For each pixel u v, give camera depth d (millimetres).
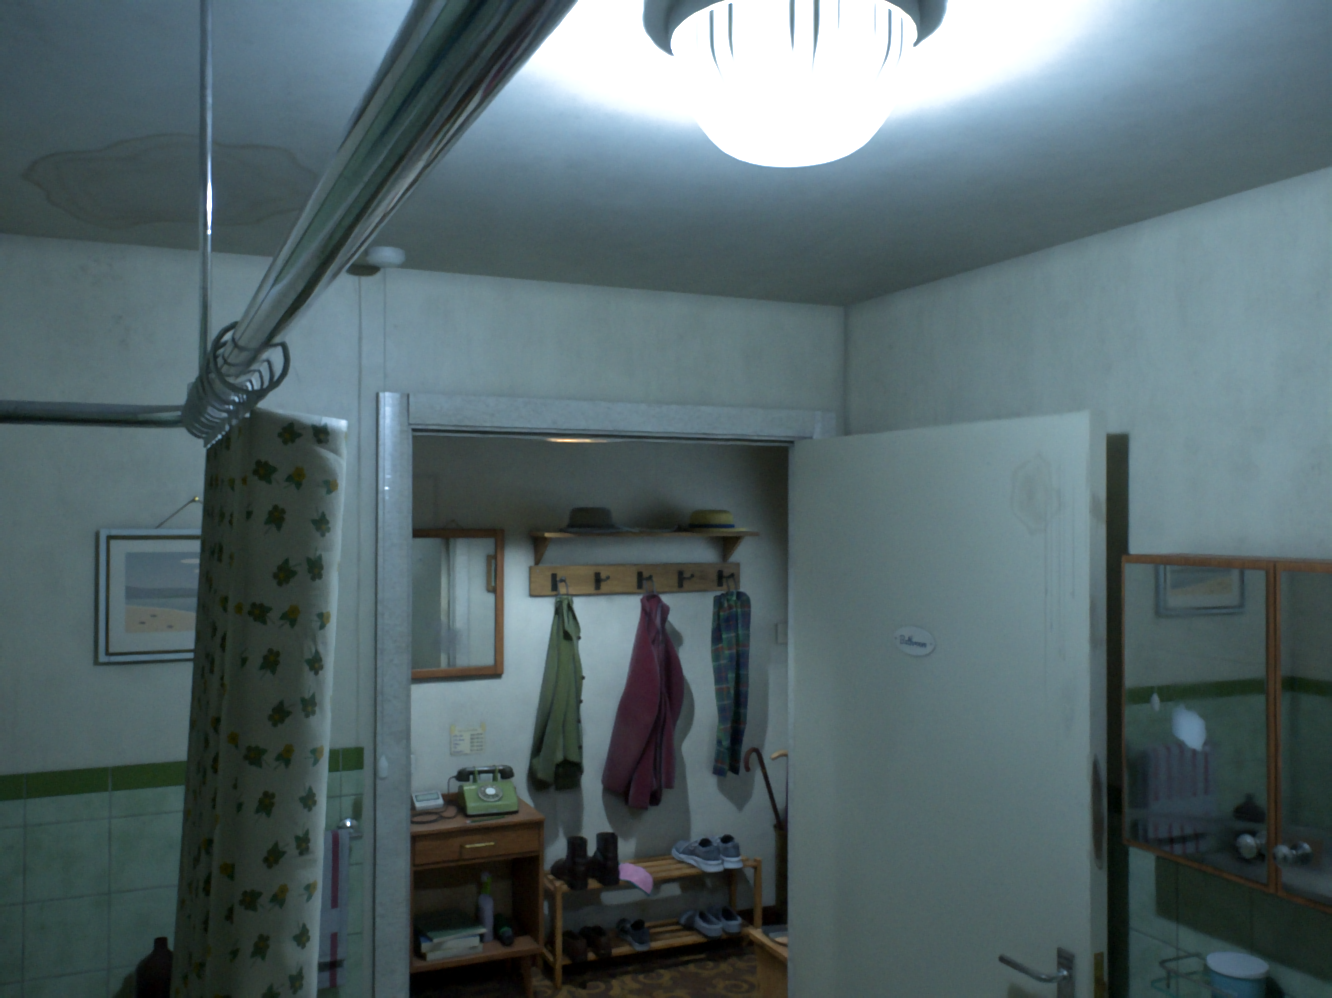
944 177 1914
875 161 1828
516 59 229
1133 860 2199
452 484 4651
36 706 2345
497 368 2733
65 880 2358
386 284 2631
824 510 2911
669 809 5021
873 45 1200
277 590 720
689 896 5055
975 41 1363
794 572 3041
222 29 1336
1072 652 2138
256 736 707
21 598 2336
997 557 2325
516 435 2795
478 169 1877
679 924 4924
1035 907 2222
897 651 2628
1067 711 2149
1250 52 1396
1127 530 2224
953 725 2447
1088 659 2102
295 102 1573
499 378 2735
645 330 2886
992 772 2335
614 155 1801
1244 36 1349
